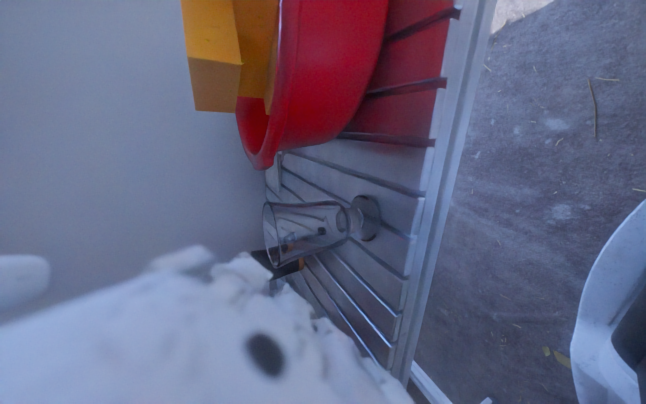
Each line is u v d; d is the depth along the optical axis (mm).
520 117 741
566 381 710
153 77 669
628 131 556
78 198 673
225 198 868
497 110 796
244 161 860
